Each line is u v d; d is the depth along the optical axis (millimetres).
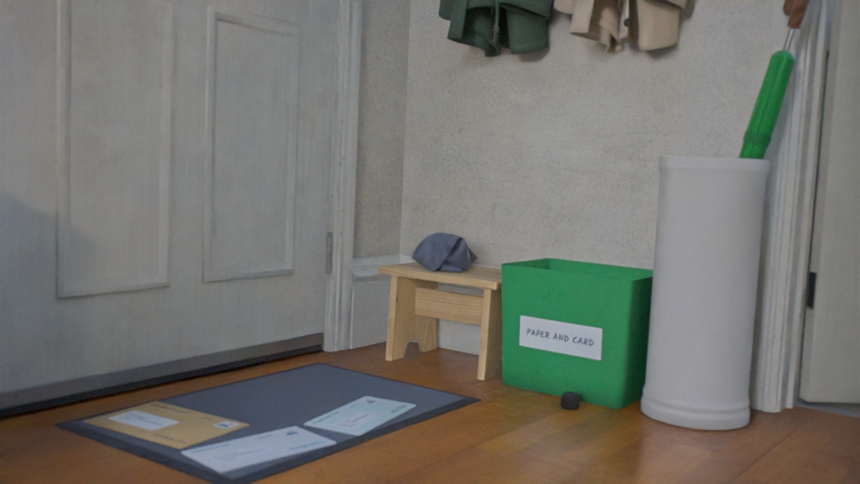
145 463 1363
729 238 1639
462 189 2251
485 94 2196
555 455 1487
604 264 2001
